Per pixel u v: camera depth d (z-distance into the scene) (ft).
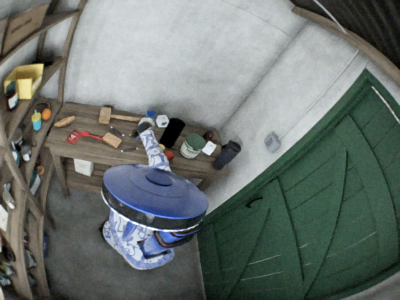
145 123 3.144
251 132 4.329
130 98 4.323
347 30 1.543
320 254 2.310
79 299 3.077
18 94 1.738
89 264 4.125
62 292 2.894
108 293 3.766
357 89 2.022
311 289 2.158
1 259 0.970
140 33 3.023
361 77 1.907
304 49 3.020
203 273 5.311
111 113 4.334
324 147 2.848
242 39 3.389
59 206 4.719
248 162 4.246
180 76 4.048
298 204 3.129
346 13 1.084
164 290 4.604
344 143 2.411
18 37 0.739
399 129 1.434
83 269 3.910
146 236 3.698
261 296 3.079
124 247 3.342
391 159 1.587
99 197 5.634
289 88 3.414
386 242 1.238
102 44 3.009
